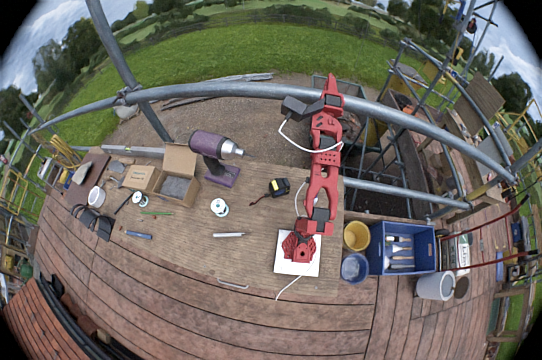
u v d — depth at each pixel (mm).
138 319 926
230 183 527
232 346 907
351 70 7257
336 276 471
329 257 500
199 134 395
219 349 887
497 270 797
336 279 467
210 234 537
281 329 980
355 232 1271
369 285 1098
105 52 16813
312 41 9727
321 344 905
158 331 904
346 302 1053
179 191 560
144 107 575
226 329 973
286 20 13778
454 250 950
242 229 545
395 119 383
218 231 542
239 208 578
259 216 565
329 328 965
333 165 297
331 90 286
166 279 1128
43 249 1004
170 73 7646
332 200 300
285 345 916
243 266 492
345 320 984
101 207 571
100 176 643
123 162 602
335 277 470
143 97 452
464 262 846
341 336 923
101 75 11194
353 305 1036
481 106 531
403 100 1961
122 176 645
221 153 389
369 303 1029
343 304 1071
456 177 860
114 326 834
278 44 9077
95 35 13019
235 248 517
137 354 742
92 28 11554
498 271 774
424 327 820
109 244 1217
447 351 565
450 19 11226
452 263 926
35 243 989
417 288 923
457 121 910
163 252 502
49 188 1445
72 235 1203
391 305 994
